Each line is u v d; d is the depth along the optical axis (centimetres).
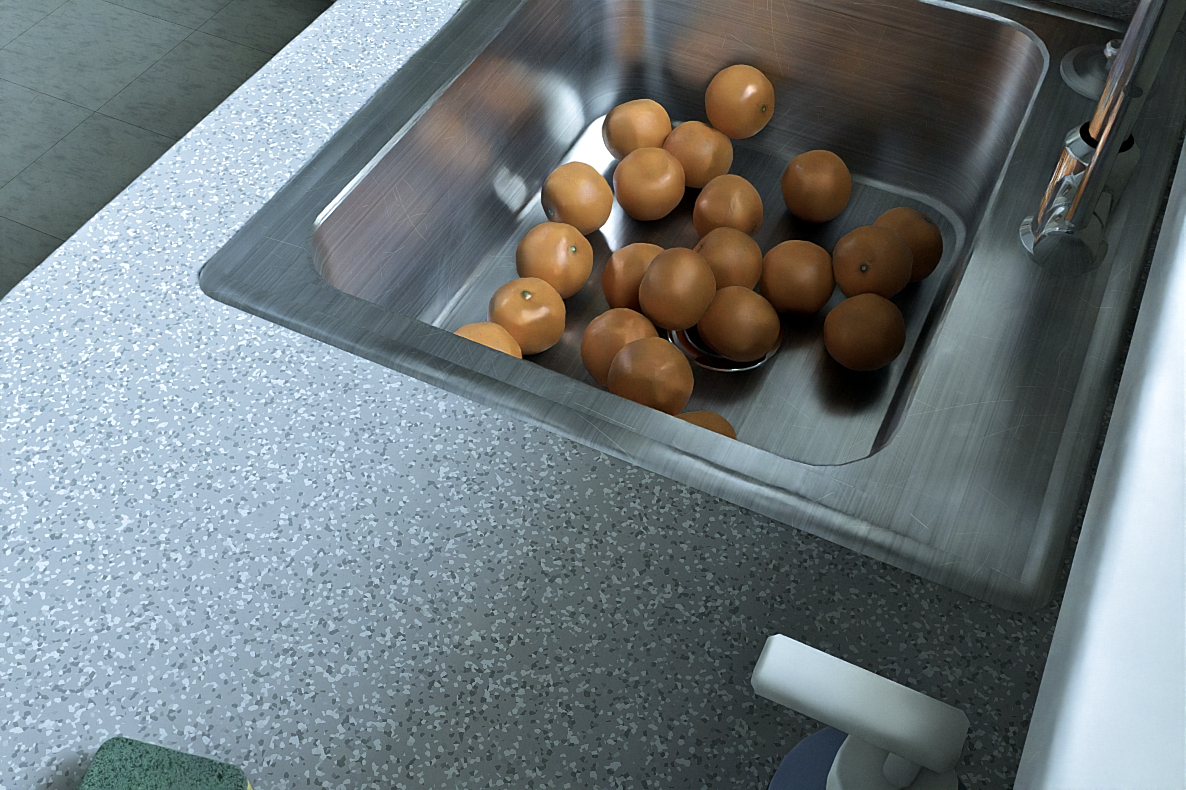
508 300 87.6
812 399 88.5
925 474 62.8
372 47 87.1
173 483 62.1
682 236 99.6
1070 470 62.9
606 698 54.7
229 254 72.5
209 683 54.9
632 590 58.4
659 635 56.8
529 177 100.7
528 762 52.7
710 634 56.9
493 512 61.2
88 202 212.1
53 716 53.8
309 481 62.3
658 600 58.0
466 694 54.7
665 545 60.0
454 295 94.4
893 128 100.1
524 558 59.4
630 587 58.5
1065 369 67.6
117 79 235.3
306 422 64.8
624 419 64.9
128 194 76.5
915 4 92.4
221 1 253.3
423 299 90.2
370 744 53.2
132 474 62.4
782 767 36.6
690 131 100.0
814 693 30.9
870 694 30.9
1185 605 27.1
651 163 97.2
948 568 58.9
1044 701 27.0
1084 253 65.7
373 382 66.6
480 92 88.7
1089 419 65.1
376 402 65.7
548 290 88.6
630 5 102.9
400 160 81.4
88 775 48.8
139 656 55.8
